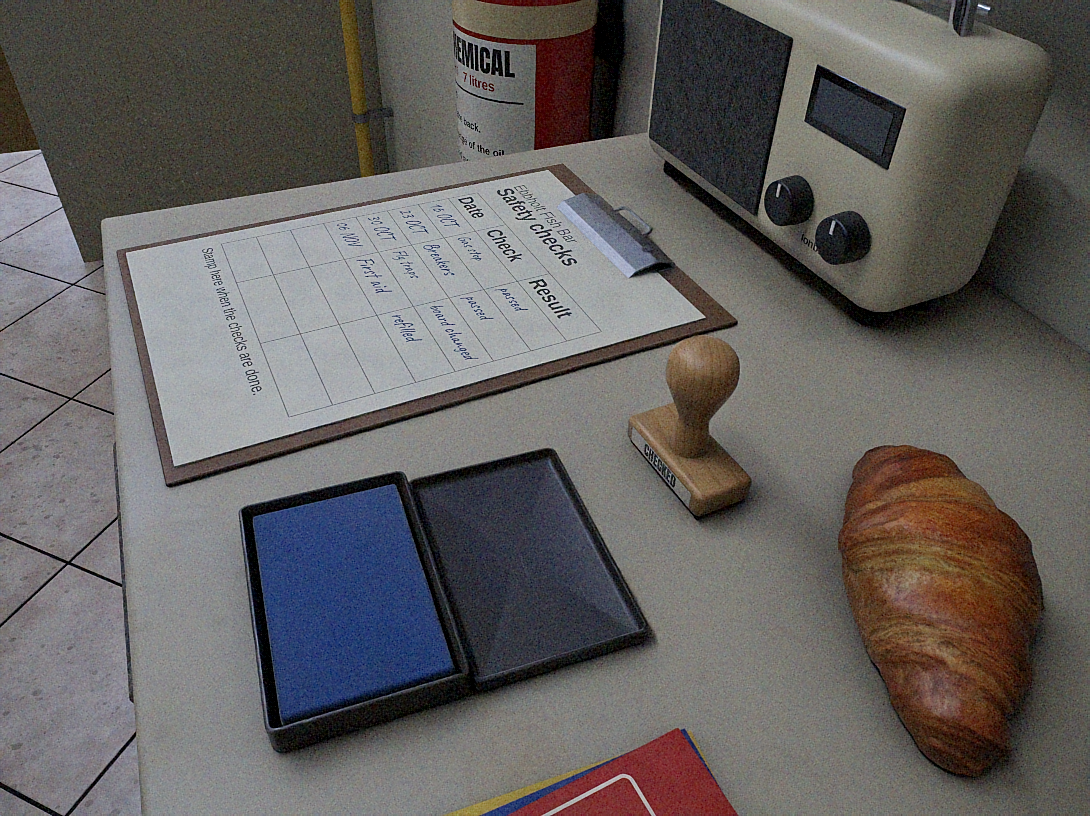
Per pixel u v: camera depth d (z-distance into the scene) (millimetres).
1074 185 479
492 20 824
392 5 1755
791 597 356
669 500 396
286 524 362
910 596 315
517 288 519
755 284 536
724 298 523
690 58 558
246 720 310
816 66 462
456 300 508
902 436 432
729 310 514
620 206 581
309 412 430
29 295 1917
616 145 686
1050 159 489
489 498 390
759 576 364
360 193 616
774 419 440
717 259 558
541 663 320
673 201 617
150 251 542
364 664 312
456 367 460
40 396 1659
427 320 492
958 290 536
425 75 1653
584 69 881
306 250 547
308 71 1953
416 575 343
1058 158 484
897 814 289
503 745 305
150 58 1812
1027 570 318
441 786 293
